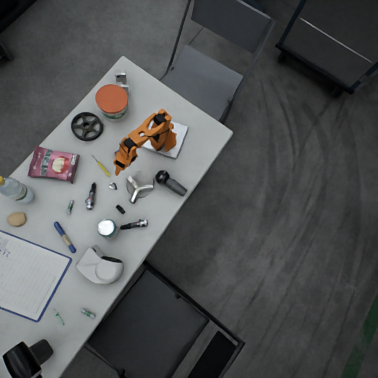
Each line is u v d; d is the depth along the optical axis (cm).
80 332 112.1
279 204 211.1
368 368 191.5
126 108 129.0
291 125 227.3
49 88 213.5
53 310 112.2
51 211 121.3
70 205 121.4
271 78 235.3
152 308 144.2
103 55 224.3
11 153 199.7
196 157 133.6
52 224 120.1
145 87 139.2
